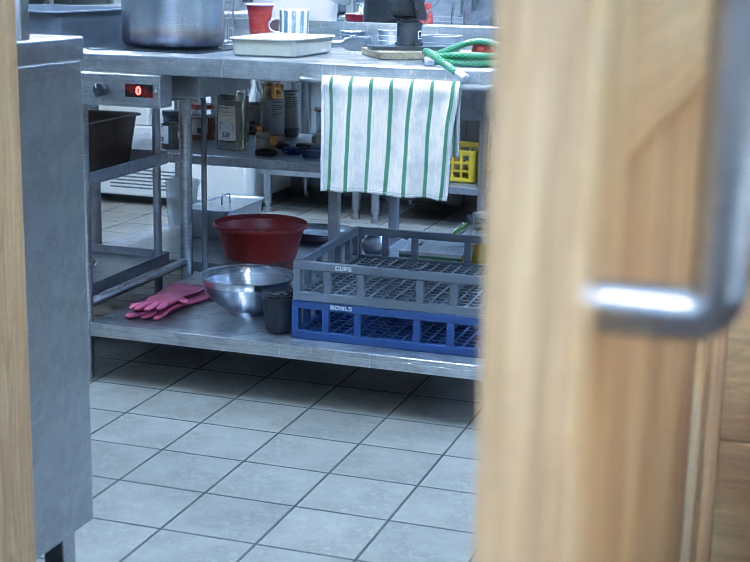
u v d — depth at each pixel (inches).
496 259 19.52
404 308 131.45
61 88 86.32
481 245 161.95
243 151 168.24
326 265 132.95
